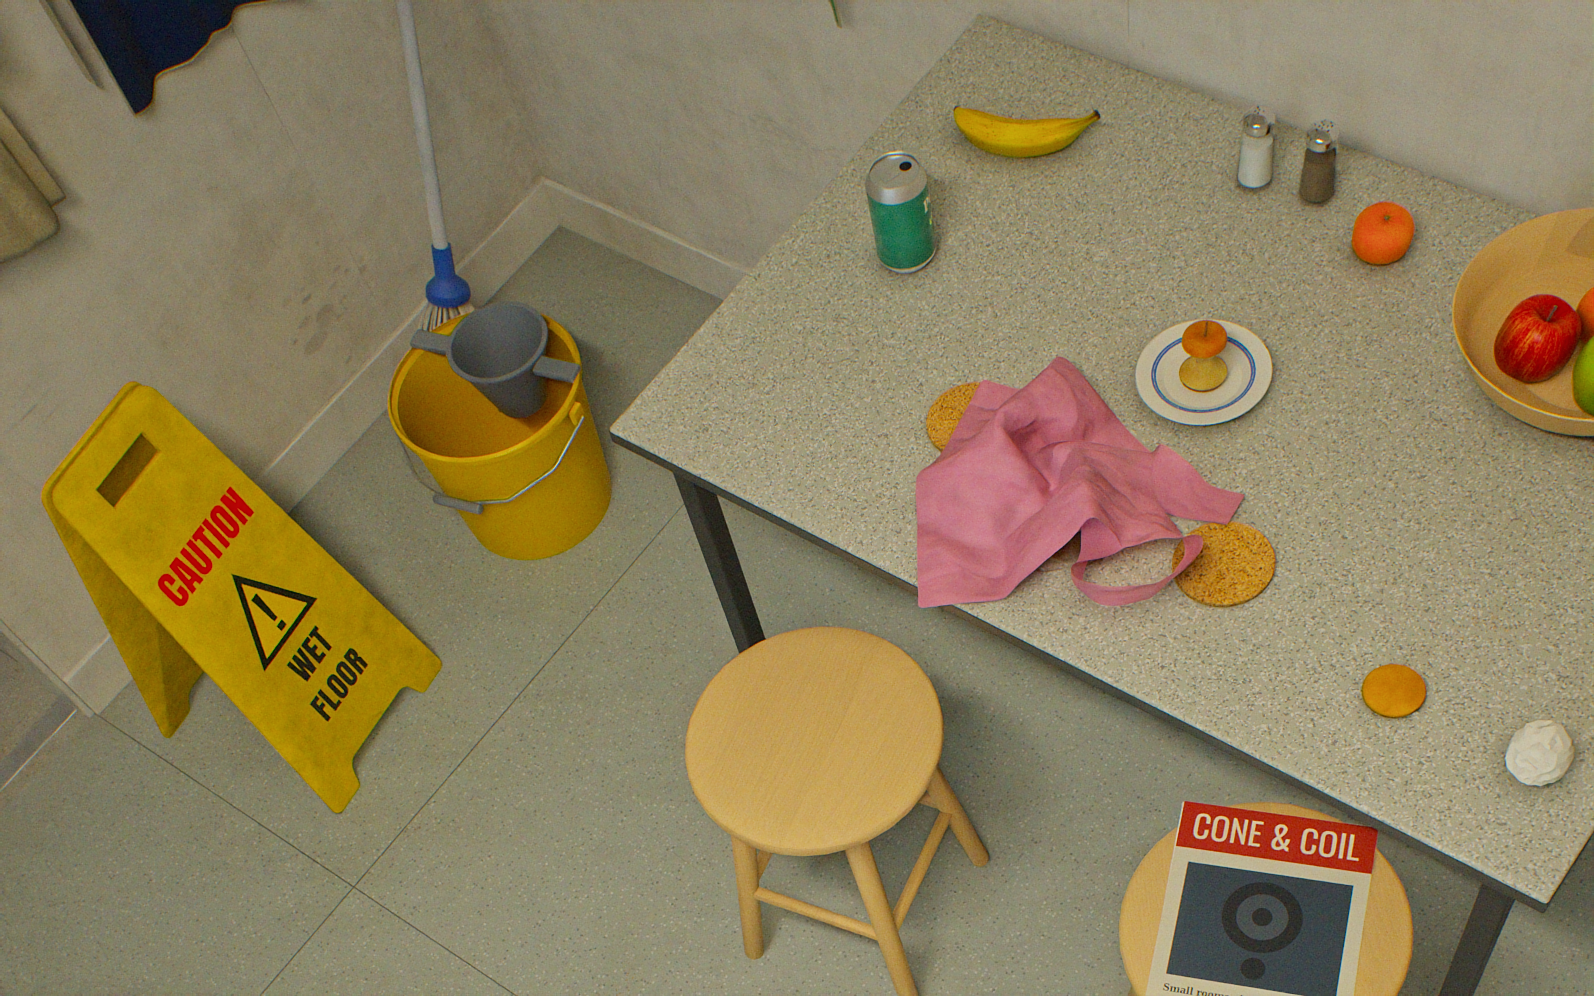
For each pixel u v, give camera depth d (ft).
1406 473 5.637
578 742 8.633
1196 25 6.288
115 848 8.785
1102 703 8.284
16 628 8.507
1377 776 5.214
